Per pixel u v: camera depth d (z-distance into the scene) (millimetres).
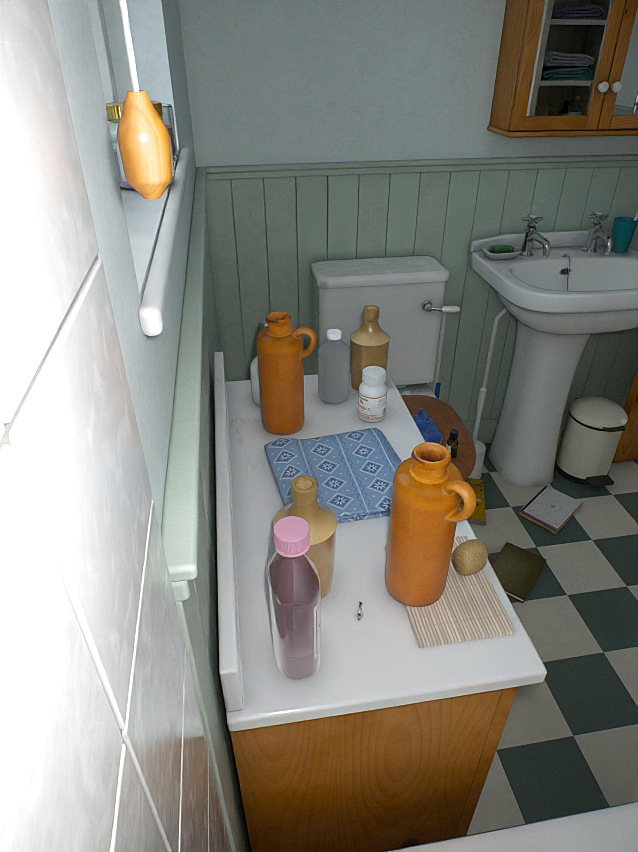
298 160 1684
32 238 179
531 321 1670
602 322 1646
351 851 901
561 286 1861
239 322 1922
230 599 653
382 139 1687
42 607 159
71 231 225
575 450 2114
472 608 728
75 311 221
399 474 655
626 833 727
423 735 725
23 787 135
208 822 477
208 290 1408
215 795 548
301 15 1488
